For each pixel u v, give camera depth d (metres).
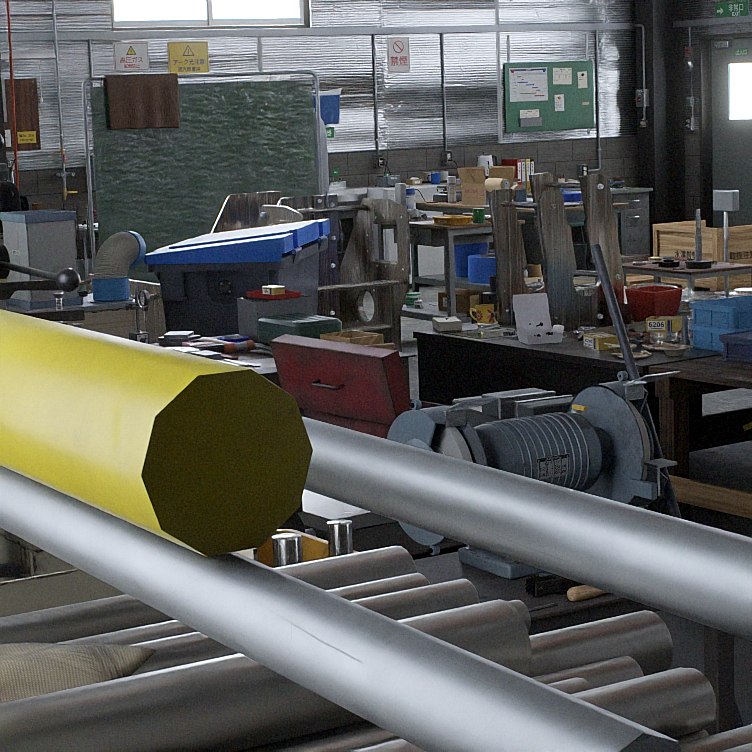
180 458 0.878
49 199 15.013
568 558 0.910
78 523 1.025
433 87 16.793
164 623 1.394
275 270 8.374
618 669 1.358
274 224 9.750
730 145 17.613
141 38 15.244
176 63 15.454
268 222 9.825
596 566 0.890
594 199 8.296
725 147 17.676
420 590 1.440
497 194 8.465
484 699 0.693
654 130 17.793
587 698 1.178
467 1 16.879
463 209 14.164
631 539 0.870
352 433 1.124
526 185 17.079
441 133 16.892
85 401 0.938
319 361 5.590
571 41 17.532
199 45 15.544
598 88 17.728
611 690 1.191
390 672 0.745
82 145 15.109
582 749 0.640
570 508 0.920
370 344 6.506
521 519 0.943
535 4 17.271
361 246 10.267
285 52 15.975
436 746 0.719
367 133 16.488
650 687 1.199
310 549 3.591
